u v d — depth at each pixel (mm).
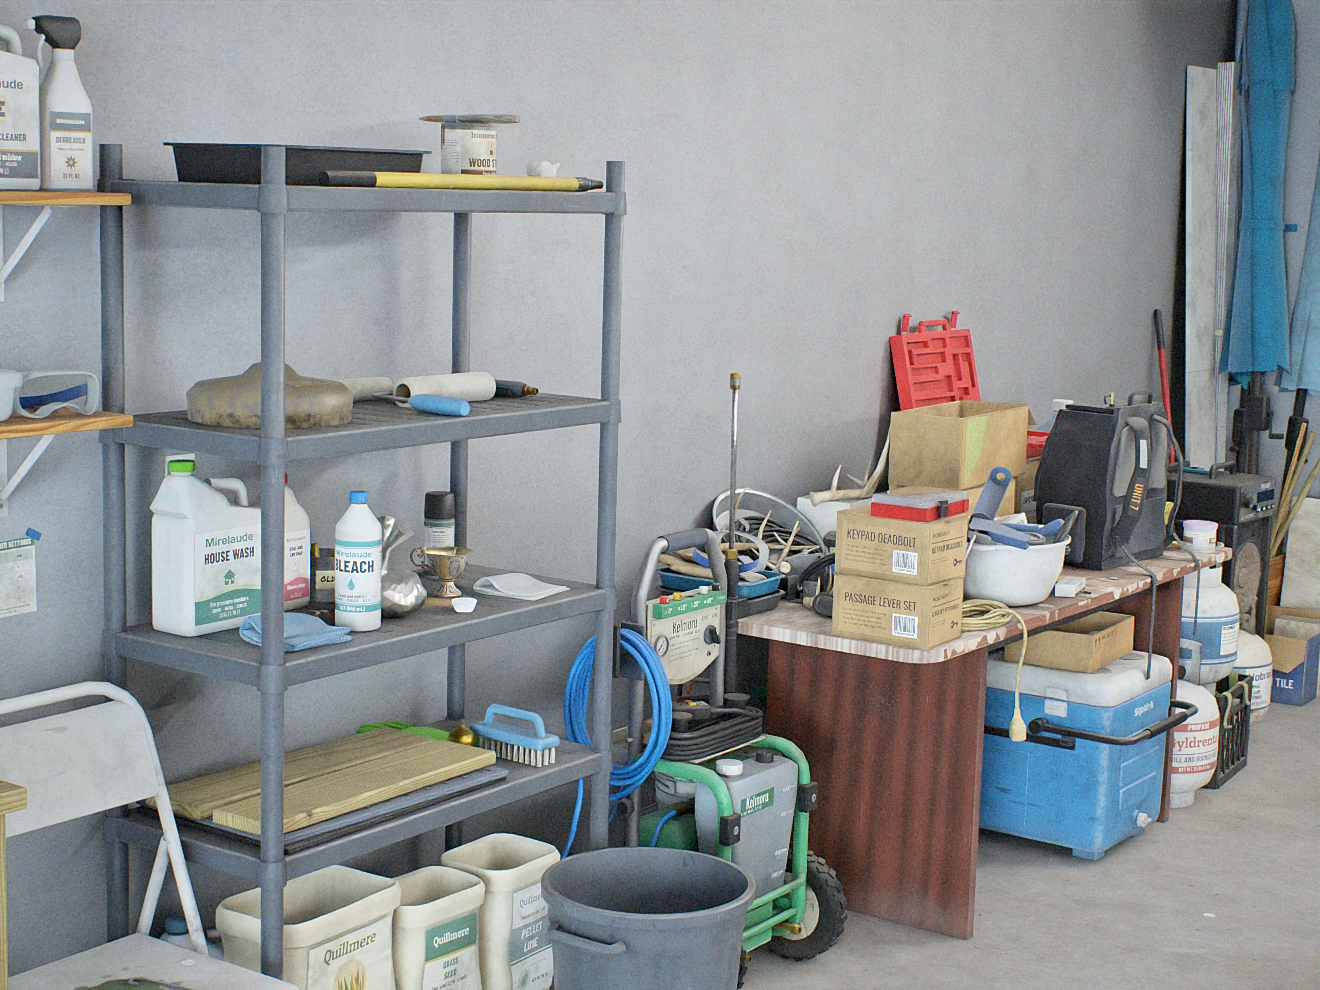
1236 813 5971
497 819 4725
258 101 3909
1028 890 5261
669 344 5074
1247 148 7663
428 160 4305
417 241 4305
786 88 5376
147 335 3752
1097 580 5428
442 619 3808
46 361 3578
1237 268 7698
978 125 6254
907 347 5973
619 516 4982
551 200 3861
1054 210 6741
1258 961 4815
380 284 4229
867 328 5845
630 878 4129
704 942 3802
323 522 4168
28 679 3619
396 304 4273
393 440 3582
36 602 3614
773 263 5414
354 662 3562
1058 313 6849
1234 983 4676
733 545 4742
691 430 5190
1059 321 6861
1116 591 5326
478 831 4674
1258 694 6693
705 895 4092
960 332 6203
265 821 3446
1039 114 6579
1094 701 5398
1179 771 5931
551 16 4578
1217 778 6203
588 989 3836
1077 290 6950
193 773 3956
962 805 4866
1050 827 5513
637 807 4516
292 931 3569
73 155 3403
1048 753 5492
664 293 5034
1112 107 7021
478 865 4253
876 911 5032
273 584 3388
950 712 4860
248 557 3685
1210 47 7665
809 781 4633
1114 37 6974
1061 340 6890
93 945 3801
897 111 5852
